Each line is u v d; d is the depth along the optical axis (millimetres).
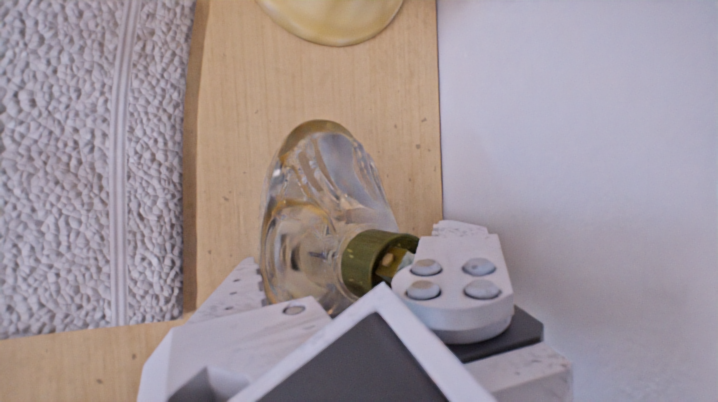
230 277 138
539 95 190
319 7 187
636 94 158
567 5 177
